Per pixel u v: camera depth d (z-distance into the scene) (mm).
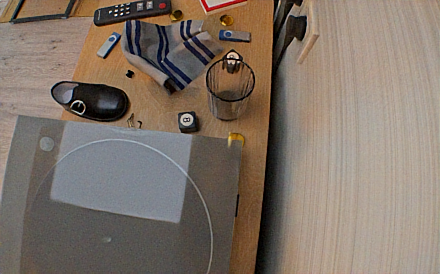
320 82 291
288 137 422
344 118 220
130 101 425
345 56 225
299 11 374
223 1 463
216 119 419
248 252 371
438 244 92
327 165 247
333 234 209
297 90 394
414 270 103
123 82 433
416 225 111
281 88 520
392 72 148
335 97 244
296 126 380
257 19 469
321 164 264
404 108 134
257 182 397
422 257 100
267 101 428
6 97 976
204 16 468
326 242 220
